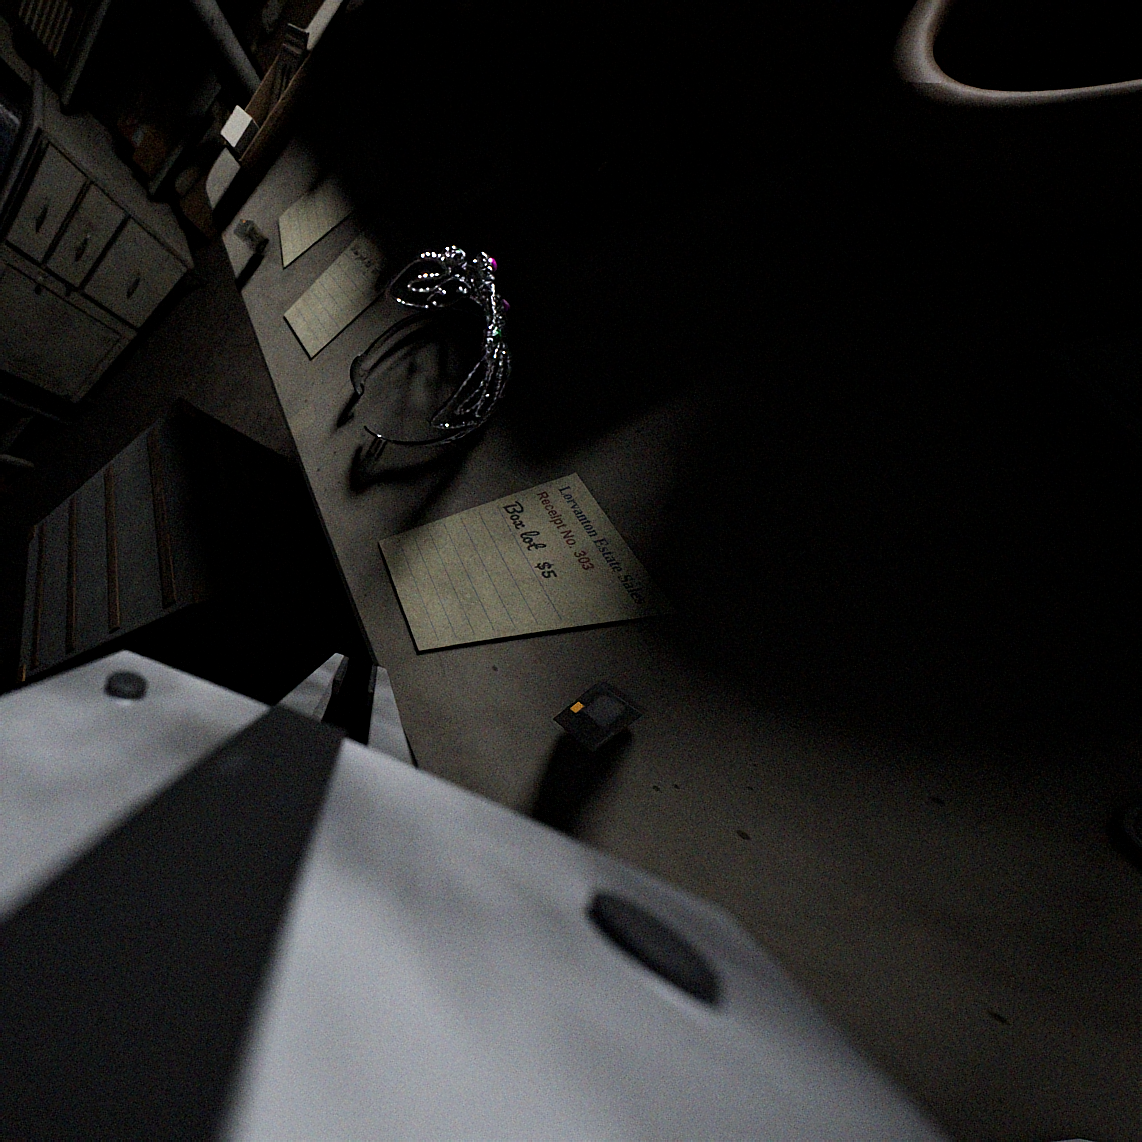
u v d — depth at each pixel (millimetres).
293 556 1063
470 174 363
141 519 1002
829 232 235
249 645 1301
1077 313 194
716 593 223
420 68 444
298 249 501
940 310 210
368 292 413
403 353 371
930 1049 180
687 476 239
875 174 232
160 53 1857
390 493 346
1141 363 179
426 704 292
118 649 1064
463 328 340
